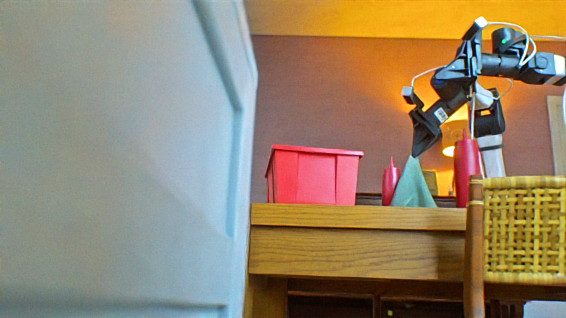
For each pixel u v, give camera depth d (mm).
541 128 3981
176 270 262
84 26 172
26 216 122
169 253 248
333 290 1855
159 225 230
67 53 161
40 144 127
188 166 323
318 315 3272
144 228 209
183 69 303
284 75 4179
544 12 3806
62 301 162
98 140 162
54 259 136
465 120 3674
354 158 1199
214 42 373
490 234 915
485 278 903
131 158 192
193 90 330
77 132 147
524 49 1292
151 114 246
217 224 430
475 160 1133
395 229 1001
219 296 392
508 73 1282
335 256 996
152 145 249
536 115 4013
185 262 281
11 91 114
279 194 1158
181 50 298
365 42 4241
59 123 136
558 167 3873
